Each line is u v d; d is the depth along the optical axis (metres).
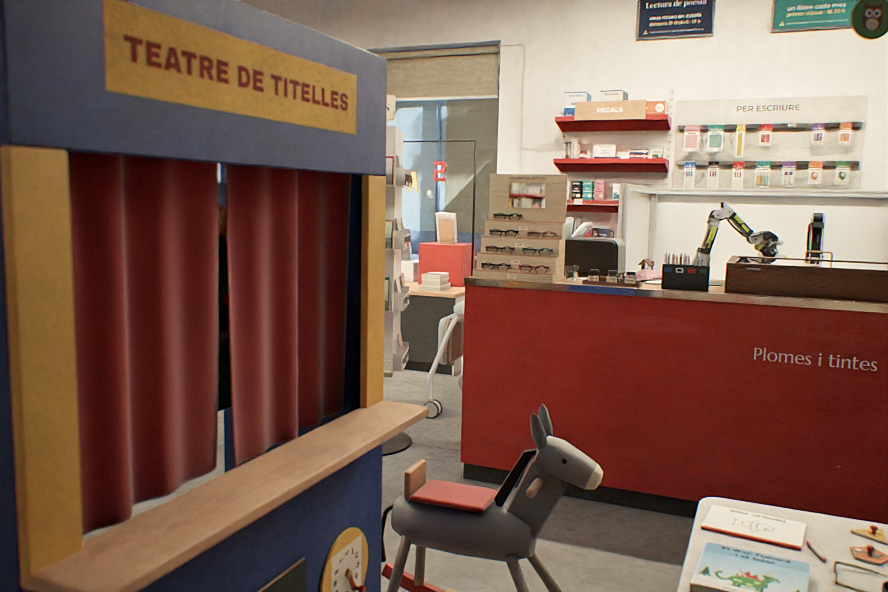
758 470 2.936
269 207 1.349
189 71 1.037
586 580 2.543
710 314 2.945
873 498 2.789
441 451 3.818
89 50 0.886
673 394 3.032
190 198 1.159
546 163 5.844
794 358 2.844
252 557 1.247
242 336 1.303
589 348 3.145
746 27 5.202
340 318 1.597
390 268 3.667
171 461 1.163
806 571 1.489
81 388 1.001
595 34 5.599
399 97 6.416
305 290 1.489
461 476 3.478
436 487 2.170
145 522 1.006
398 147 3.706
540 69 5.785
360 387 1.582
